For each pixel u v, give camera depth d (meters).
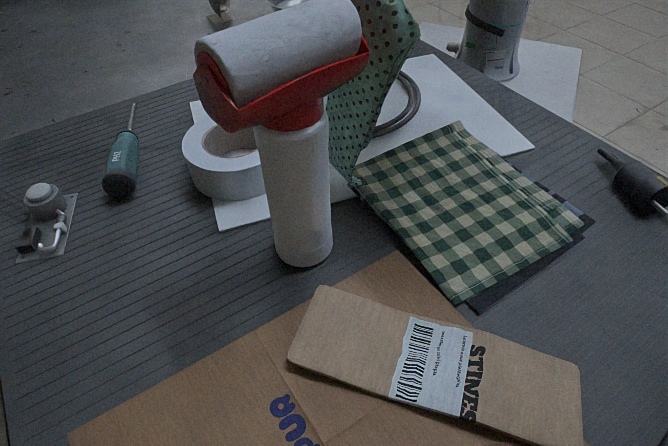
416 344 0.341
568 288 0.385
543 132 0.542
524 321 0.364
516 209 0.439
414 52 0.692
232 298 0.386
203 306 0.381
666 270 0.396
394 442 0.298
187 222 0.450
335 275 0.401
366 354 0.335
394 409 0.313
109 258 0.419
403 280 0.389
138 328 0.368
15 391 0.332
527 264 0.399
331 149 0.442
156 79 0.653
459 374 0.320
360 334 0.346
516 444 0.295
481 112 0.567
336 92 0.395
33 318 0.376
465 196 0.454
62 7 0.866
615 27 2.751
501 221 0.429
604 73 2.356
